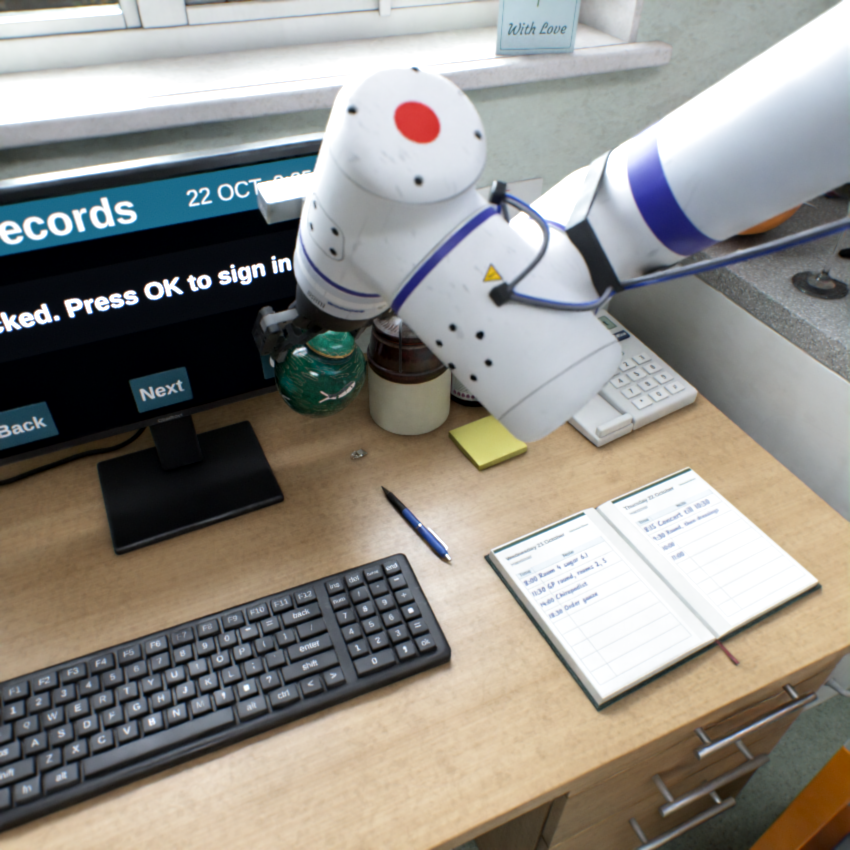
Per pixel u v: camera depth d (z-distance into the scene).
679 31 0.996
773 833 0.833
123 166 0.661
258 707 0.657
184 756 0.631
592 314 0.488
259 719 0.655
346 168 0.425
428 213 0.439
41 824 0.599
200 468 0.899
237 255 0.743
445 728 0.665
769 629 0.748
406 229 0.452
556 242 0.498
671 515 0.851
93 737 0.633
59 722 0.643
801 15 1.063
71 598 0.767
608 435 0.950
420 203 0.428
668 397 0.999
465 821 0.604
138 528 0.825
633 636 0.724
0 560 0.803
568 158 1.051
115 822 0.601
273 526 0.845
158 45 0.882
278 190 0.605
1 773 0.609
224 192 0.704
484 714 0.675
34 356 0.707
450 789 0.624
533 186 1.048
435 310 0.469
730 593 0.768
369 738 0.657
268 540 0.829
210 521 0.838
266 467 0.902
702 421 0.997
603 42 0.973
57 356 0.717
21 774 0.609
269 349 0.681
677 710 0.680
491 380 0.475
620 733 0.663
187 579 0.787
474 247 0.458
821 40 0.408
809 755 1.387
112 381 0.756
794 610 0.766
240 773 0.632
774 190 0.454
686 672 0.710
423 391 0.919
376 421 0.980
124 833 0.594
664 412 0.994
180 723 0.650
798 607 0.769
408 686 0.695
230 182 0.702
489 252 0.460
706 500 0.869
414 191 0.421
